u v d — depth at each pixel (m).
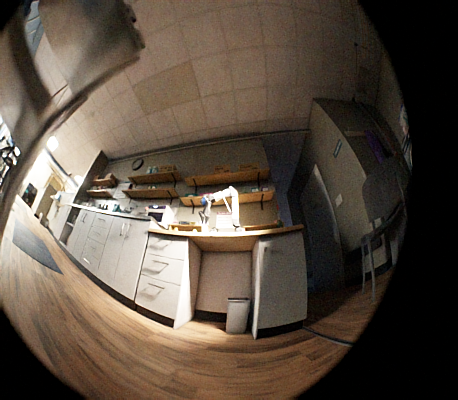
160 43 1.635
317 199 1.841
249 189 1.826
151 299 0.867
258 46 1.422
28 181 3.076
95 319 0.405
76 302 0.444
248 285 1.103
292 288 0.589
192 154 2.680
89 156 3.954
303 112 1.889
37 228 1.408
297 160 2.687
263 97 1.964
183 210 1.993
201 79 1.988
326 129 1.412
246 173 1.801
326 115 1.340
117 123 2.846
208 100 2.228
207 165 2.374
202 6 1.182
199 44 1.599
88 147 3.624
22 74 0.051
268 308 0.583
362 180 0.653
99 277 1.073
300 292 0.538
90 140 3.381
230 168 1.981
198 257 1.379
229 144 2.506
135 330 0.505
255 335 0.497
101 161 3.582
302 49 1.178
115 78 2.080
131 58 0.326
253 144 2.302
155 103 2.394
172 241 1.154
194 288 1.169
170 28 1.461
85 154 3.918
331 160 1.366
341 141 1.060
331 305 0.412
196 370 0.236
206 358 0.334
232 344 0.470
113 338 0.323
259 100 2.021
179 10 1.254
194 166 2.465
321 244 1.515
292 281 0.620
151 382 0.128
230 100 2.150
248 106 2.149
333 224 1.246
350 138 0.917
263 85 1.824
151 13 1.287
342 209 1.054
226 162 2.270
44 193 2.856
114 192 2.819
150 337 0.479
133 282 0.986
